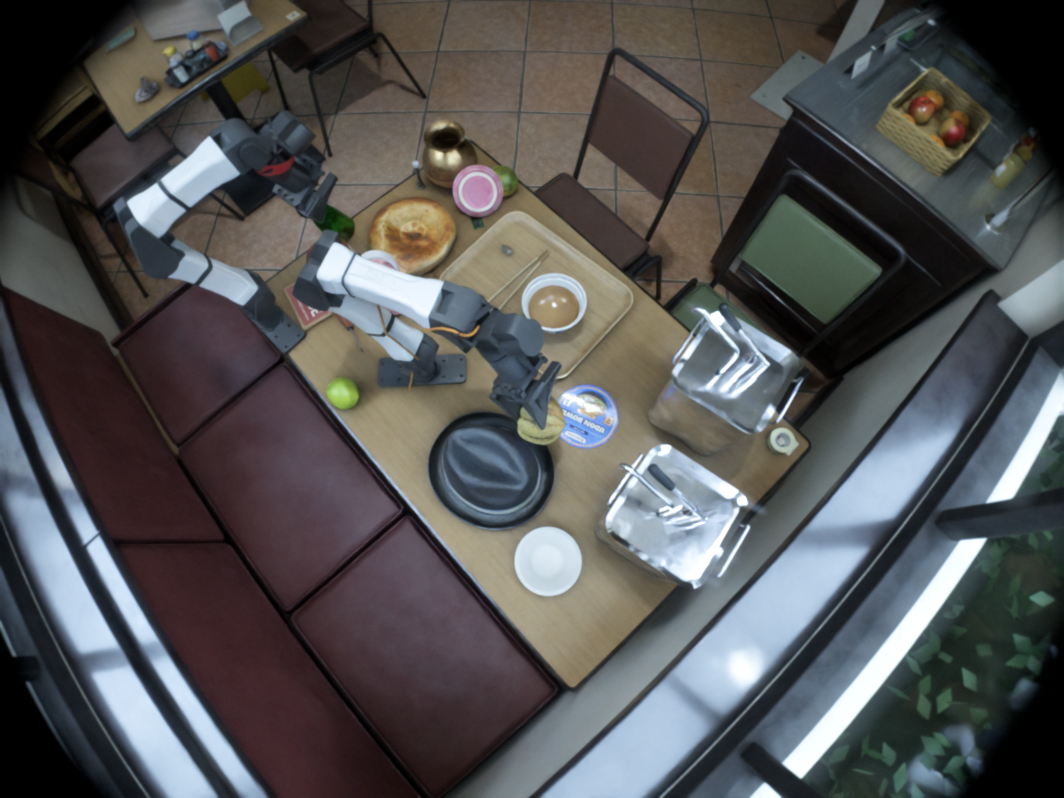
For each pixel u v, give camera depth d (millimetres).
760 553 965
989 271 1153
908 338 1384
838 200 1079
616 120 1364
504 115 2282
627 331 1163
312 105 2340
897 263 1066
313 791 829
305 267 724
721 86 2328
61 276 1643
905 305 1352
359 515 1326
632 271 1546
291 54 1820
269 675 987
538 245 1229
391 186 2173
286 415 1411
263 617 1117
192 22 1484
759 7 2524
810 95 1199
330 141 2264
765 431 1088
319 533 1320
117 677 745
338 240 754
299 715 968
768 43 2429
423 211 1226
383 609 1263
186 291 1552
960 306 1157
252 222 2139
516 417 927
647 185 1419
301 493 1354
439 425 1105
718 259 1885
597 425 1098
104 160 1700
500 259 1220
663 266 2030
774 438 1062
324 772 892
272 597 1324
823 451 1198
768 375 882
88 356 1258
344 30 1850
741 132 2237
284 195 955
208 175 775
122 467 1069
